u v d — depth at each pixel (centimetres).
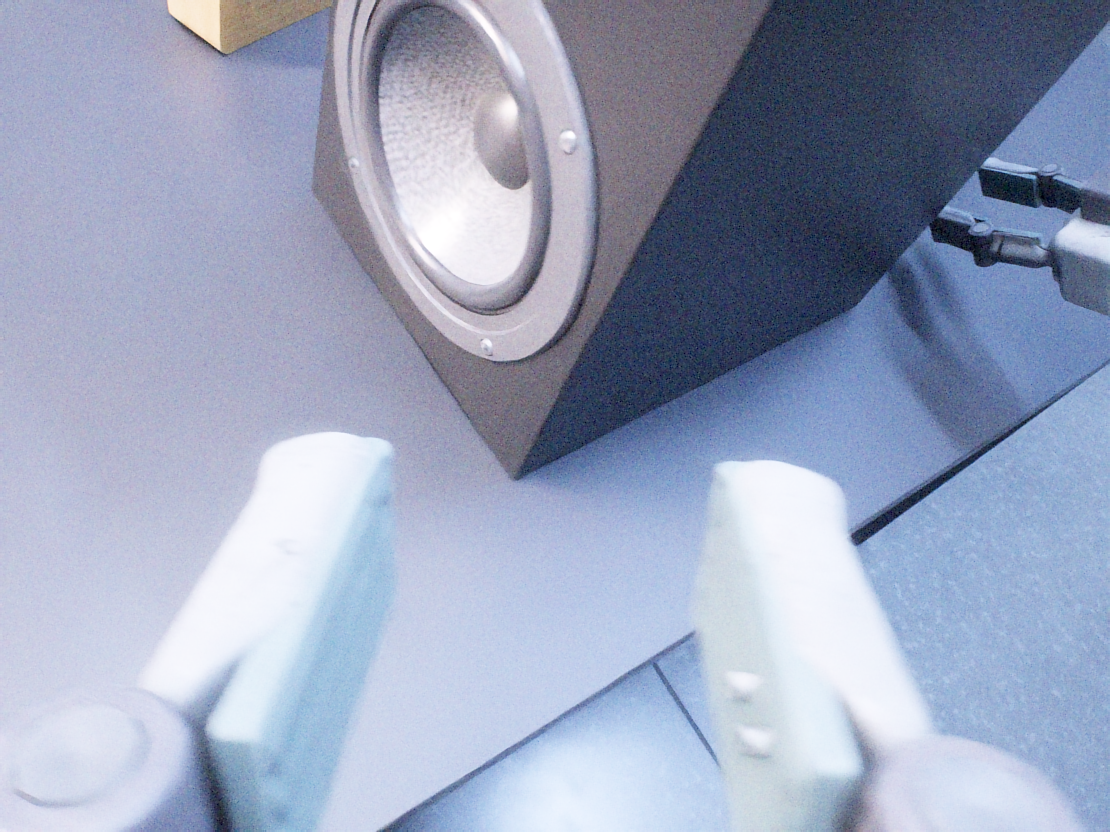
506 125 35.4
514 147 35.7
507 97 35.4
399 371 43.2
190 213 44.3
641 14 25.0
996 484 163.8
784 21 22.5
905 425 52.4
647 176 27.3
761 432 48.5
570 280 31.8
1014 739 135.1
